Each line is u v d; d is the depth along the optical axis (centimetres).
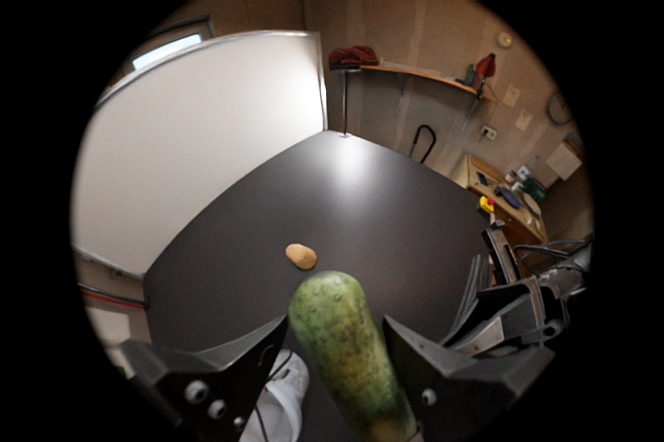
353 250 43.0
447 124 88.3
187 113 30.7
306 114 76.9
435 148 112.4
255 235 47.8
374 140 155.3
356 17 53.2
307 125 83.2
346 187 58.4
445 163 114.9
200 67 23.1
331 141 83.4
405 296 33.9
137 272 32.6
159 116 22.5
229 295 35.5
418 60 63.1
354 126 157.5
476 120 67.4
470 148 86.5
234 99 42.2
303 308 6.5
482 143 75.2
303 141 86.3
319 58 52.9
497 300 5.3
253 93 46.5
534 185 48.8
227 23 35.1
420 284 35.1
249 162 68.1
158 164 30.8
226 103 40.7
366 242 44.2
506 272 5.5
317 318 6.1
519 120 39.6
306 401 19.0
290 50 41.6
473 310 6.9
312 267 40.7
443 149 107.0
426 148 119.4
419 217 48.1
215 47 21.2
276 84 51.0
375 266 39.7
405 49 61.1
